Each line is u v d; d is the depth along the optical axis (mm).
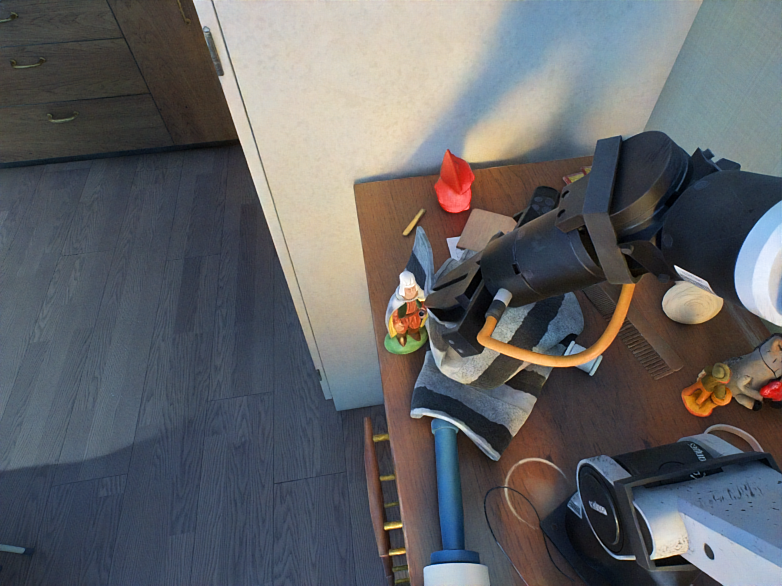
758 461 306
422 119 679
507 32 600
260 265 1750
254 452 1345
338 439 1361
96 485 1305
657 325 561
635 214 256
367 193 707
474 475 466
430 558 425
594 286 594
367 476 555
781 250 189
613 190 270
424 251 526
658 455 330
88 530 1240
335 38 575
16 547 1164
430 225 665
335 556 1189
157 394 1457
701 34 618
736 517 250
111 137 1993
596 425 492
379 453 1335
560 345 536
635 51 647
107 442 1374
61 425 1408
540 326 516
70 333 1595
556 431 490
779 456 471
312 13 549
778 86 522
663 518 276
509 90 664
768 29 526
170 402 1441
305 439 1364
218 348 1547
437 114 676
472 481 463
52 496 1292
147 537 1226
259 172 711
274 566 1180
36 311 1652
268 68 591
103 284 1714
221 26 546
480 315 362
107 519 1254
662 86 697
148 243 1827
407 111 665
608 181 270
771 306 198
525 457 475
